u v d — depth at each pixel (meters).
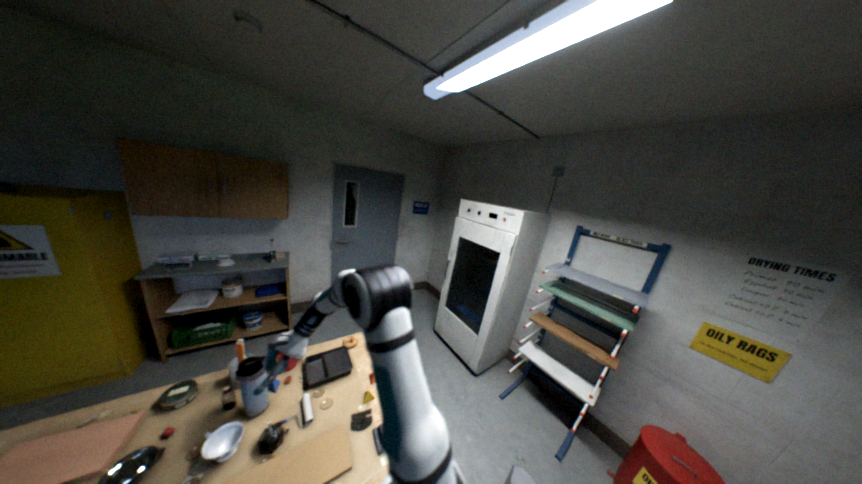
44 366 1.158
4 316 1.028
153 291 1.477
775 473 0.920
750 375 0.990
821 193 0.836
